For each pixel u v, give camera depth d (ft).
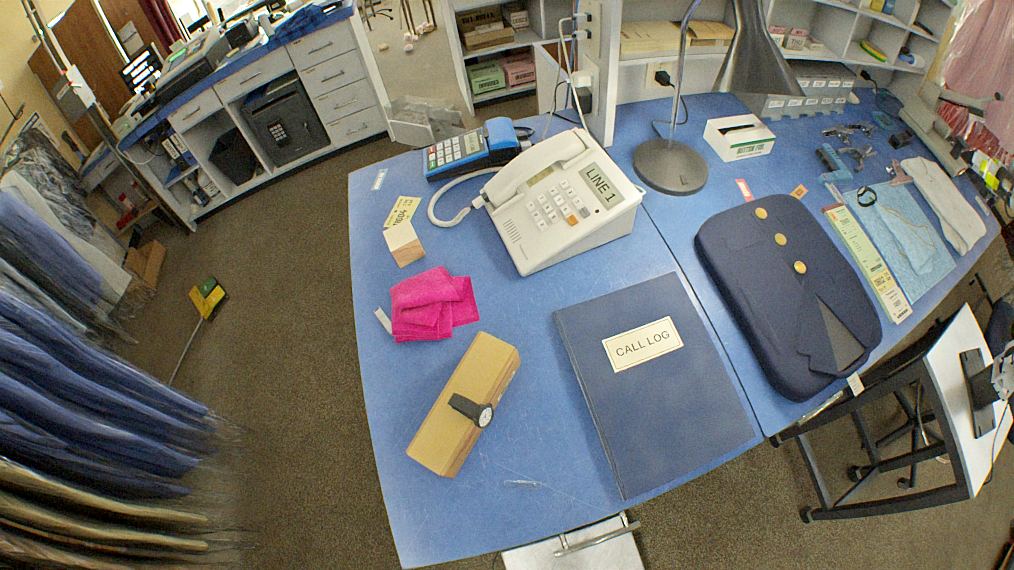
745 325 1.747
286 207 6.722
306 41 4.872
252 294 5.766
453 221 2.238
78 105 2.993
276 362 5.089
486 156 2.394
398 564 3.668
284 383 4.913
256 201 6.989
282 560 3.641
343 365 4.988
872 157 2.363
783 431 3.584
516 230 2.095
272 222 6.572
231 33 4.597
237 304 5.701
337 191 6.721
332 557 3.699
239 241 6.464
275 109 5.835
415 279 2.022
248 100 5.562
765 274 1.791
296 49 4.910
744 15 1.092
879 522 2.988
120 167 5.735
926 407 3.554
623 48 1.975
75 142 4.486
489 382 1.625
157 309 5.920
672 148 2.366
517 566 3.401
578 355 1.781
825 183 2.179
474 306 2.009
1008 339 1.577
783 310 1.681
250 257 6.200
